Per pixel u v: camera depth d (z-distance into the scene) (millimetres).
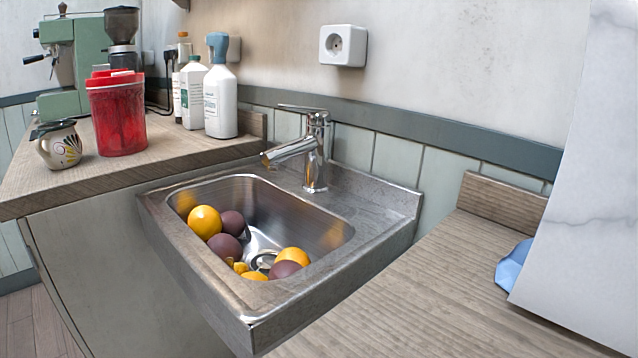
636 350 148
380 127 501
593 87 155
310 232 543
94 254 502
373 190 534
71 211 449
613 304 163
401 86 460
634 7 119
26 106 1021
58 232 438
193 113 769
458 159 422
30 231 399
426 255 315
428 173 464
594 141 162
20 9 851
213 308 332
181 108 838
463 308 240
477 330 215
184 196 558
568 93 292
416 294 258
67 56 1096
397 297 255
